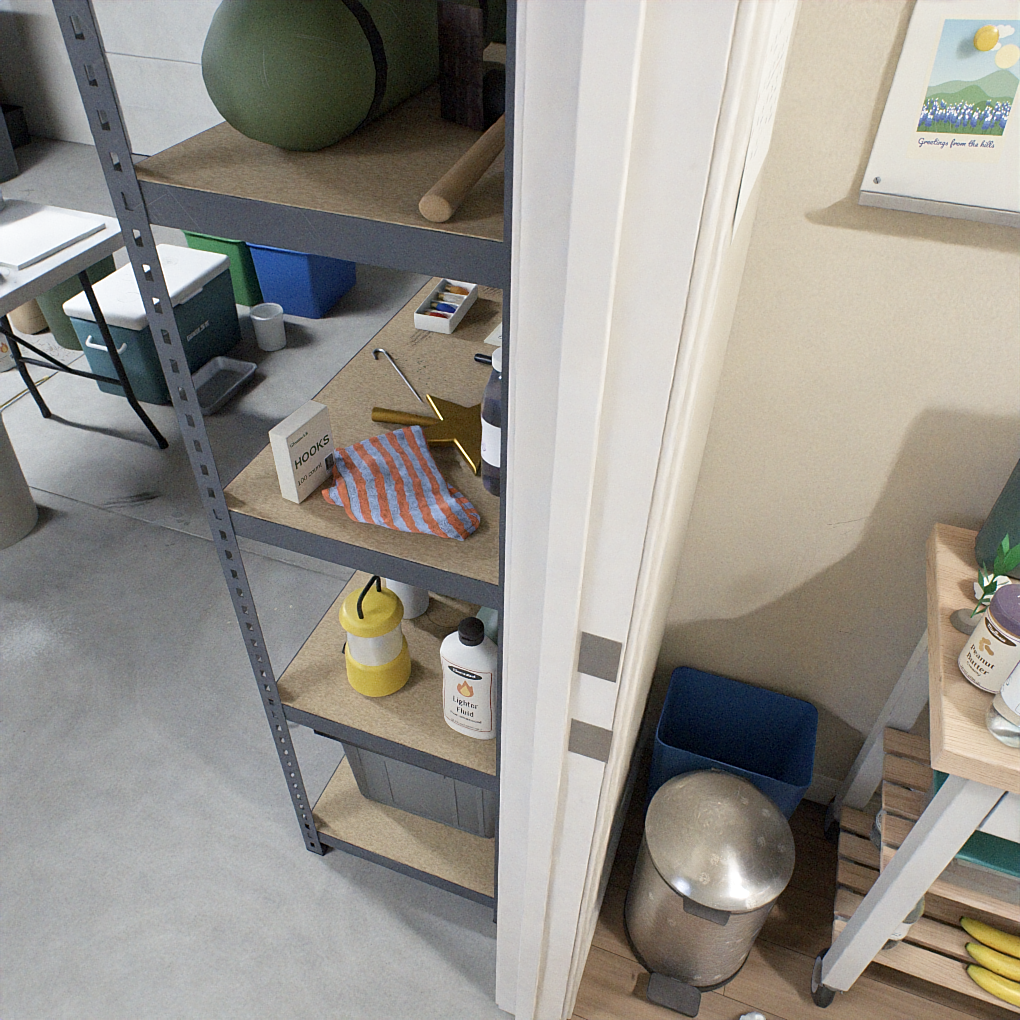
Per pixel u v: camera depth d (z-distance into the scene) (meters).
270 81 0.771
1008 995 1.354
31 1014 1.489
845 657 1.553
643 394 0.590
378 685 1.362
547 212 0.531
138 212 0.825
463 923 1.622
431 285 1.586
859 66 0.968
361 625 1.279
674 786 1.444
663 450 0.621
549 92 0.484
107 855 1.711
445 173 0.833
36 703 1.987
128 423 2.855
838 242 1.097
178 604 2.234
